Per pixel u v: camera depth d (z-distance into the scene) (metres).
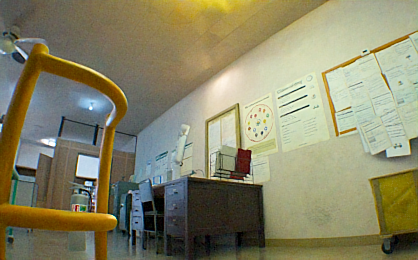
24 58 2.908
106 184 1.219
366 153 1.957
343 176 2.080
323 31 2.565
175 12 2.693
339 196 2.065
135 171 6.224
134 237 2.779
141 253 2.104
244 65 3.557
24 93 0.624
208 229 2.013
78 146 5.239
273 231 2.523
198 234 1.917
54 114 4.952
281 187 2.584
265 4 2.663
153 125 5.854
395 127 1.760
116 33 2.886
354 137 2.076
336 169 2.149
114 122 1.262
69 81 3.780
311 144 2.415
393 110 1.806
